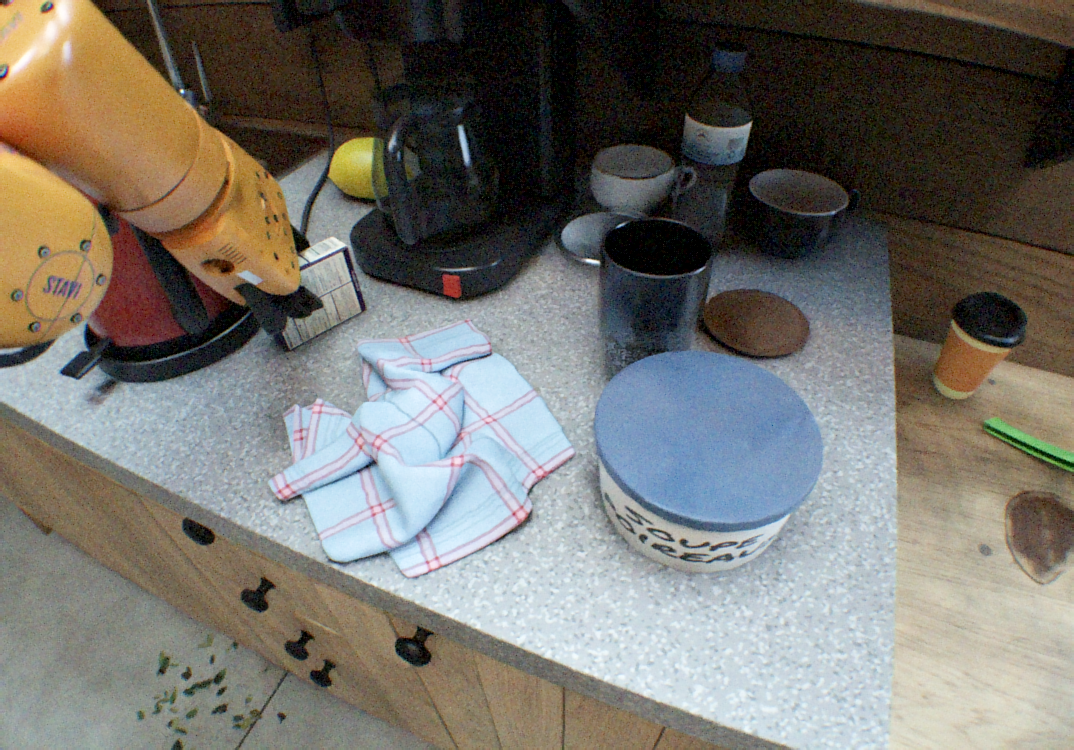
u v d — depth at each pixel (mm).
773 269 606
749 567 369
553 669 341
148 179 291
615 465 341
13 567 1332
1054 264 622
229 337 521
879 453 431
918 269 697
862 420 455
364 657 694
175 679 1156
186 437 458
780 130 659
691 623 345
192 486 423
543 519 399
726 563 357
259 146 874
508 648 347
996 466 597
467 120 516
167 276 412
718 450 348
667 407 374
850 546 377
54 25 214
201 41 883
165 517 647
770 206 573
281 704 1127
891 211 667
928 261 686
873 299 566
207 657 1193
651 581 365
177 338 498
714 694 315
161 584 1003
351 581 380
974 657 456
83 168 264
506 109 593
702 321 547
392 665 664
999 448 615
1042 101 528
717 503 321
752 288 582
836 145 645
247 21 828
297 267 438
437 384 444
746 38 610
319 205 730
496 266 564
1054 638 459
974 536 539
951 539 538
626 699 330
